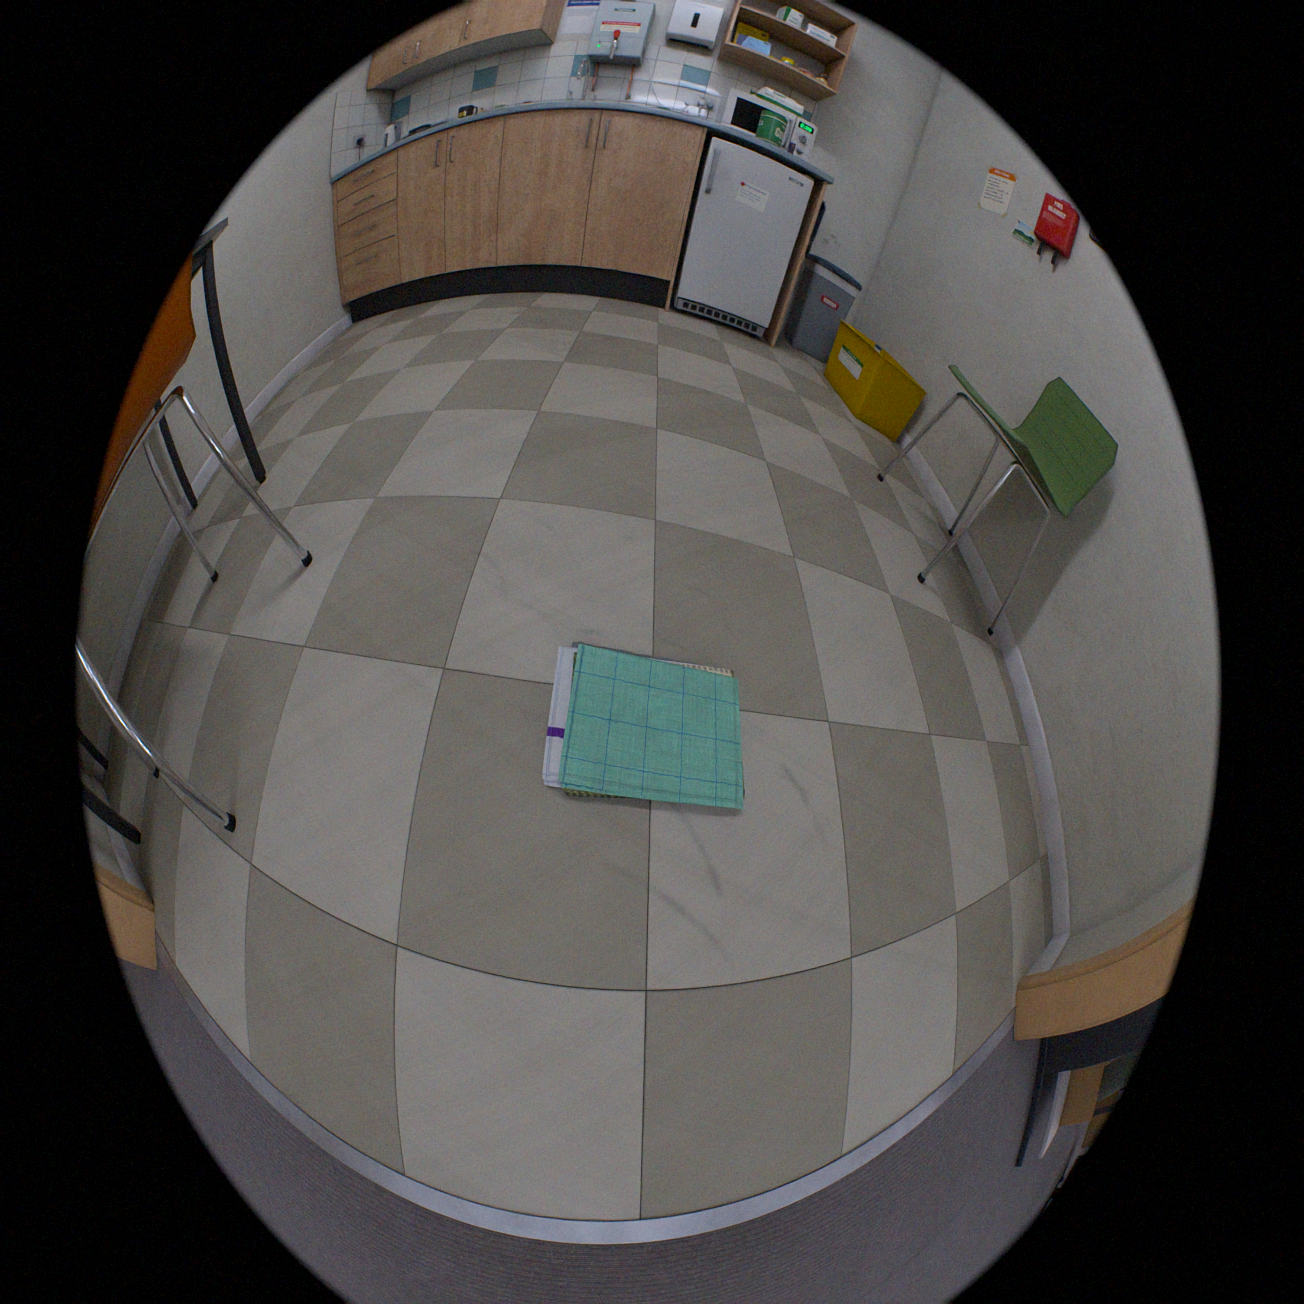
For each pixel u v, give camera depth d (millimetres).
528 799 401
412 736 396
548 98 564
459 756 401
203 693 290
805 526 739
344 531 497
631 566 575
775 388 1121
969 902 442
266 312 434
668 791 421
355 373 777
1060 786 535
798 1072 313
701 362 1067
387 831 343
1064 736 540
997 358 627
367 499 538
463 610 483
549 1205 197
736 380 1055
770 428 928
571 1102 269
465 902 337
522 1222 174
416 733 399
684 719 462
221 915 188
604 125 595
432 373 781
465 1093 244
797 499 781
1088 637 447
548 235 1009
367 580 468
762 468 804
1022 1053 281
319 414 656
